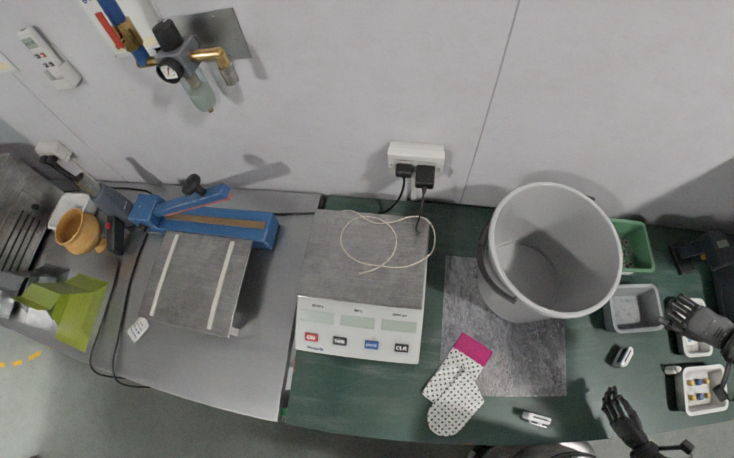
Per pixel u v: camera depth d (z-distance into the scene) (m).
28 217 0.751
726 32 0.334
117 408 1.253
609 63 0.442
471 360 0.703
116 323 0.714
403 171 0.680
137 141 0.730
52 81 0.478
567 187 0.627
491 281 0.577
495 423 0.642
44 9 0.360
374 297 0.673
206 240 0.757
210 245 0.751
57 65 0.454
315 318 0.685
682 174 0.650
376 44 0.475
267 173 0.842
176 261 0.730
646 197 0.759
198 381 0.666
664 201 0.763
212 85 0.561
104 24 0.336
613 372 0.682
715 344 0.386
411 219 0.754
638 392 0.656
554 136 0.617
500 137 0.643
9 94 0.536
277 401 0.658
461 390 0.666
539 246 0.812
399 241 0.730
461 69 0.504
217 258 0.736
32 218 0.767
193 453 1.199
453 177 0.789
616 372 0.682
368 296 0.673
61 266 0.779
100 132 0.694
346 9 0.421
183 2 0.396
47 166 0.871
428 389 0.670
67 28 0.404
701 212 0.782
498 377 0.688
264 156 0.772
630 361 0.692
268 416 0.641
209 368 0.682
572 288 0.703
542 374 0.688
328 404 0.660
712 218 0.802
